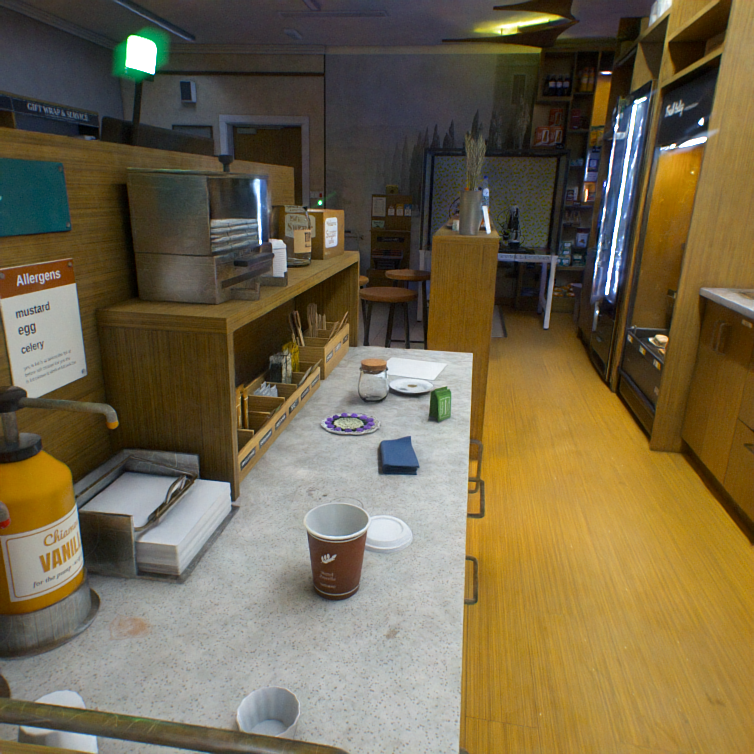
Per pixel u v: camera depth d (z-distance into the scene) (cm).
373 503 94.1
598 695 174.3
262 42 705.6
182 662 62.3
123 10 599.8
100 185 87.2
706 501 286.0
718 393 290.2
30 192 73.7
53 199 77.6
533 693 174.0
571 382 458.5
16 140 71.4
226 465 91.9
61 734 46.4
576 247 701.8
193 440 91.5
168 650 63.9
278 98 734.4
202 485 88.4
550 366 499.3
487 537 250.0
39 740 45.9
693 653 191.7
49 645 64.0
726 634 200.6
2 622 62.1
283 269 124.9
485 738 159.6
